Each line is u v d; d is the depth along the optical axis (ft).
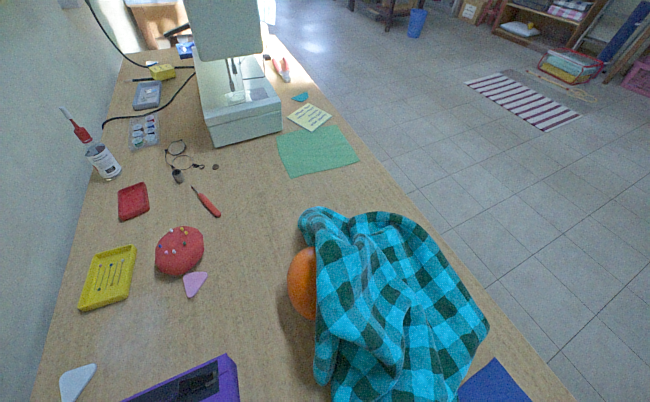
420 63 9.179
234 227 1.297
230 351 0.935
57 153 1.415
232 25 1.271
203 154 1.666
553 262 3.987
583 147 6.083
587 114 7.154
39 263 1.112
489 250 4.088
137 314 1.007
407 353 0.852
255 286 1.099
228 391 0.757
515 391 0.883
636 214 4.721
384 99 7.293
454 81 8.274
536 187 5.103
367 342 0.690
